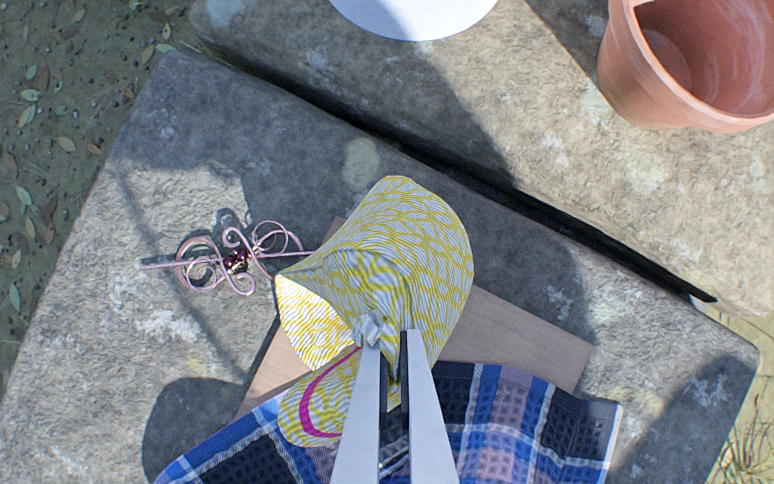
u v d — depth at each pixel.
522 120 0.369
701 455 0.353
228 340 0.353
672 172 0.369
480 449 0.323
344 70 0.369
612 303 0.360
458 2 0.325
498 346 0.352
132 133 0.363
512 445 0.321
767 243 0.367
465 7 0.336
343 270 0.200
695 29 0.347
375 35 0.372
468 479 0.312
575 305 0.360
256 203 0.361
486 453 0.318
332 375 0.221
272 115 0.365
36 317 0.351
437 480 0.133
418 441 0.143
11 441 0.343
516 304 0.359
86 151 1.084
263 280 0.357
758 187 0.371
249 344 0.353
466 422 0.340
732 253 0.366
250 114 0.365
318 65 0.372
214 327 0.354
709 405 0.356
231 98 0.366
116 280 0.355
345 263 0.197
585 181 0.367
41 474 0.341
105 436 0.345
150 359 0.351
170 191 0.360
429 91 0.369
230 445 0.340
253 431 0.342
